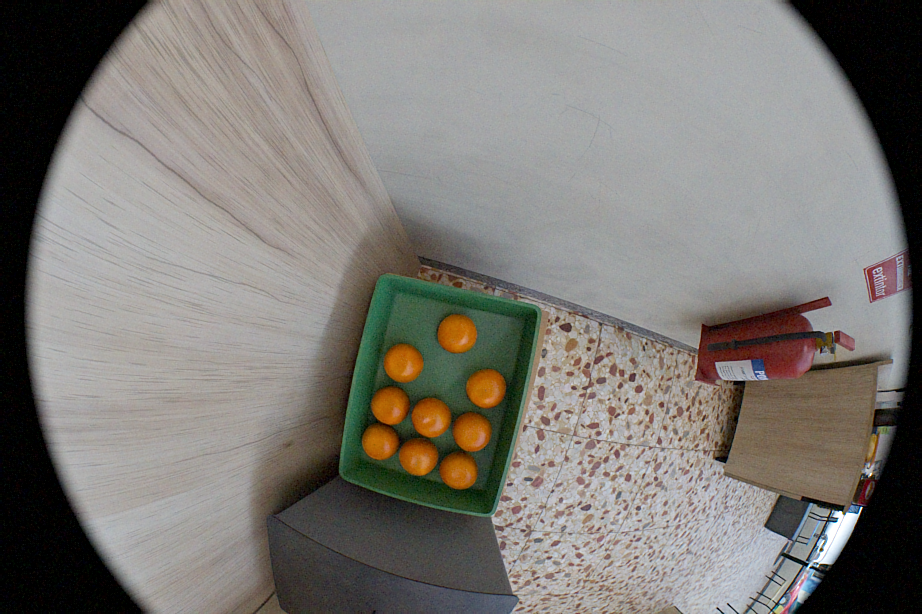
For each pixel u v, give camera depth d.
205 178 0.125
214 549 0.120
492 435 0.467
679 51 0.085
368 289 0.578
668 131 0.174
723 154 0.151
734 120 0.107
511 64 0.177
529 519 0.767
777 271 0.225
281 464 0.337
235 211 0.178
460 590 0.214
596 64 0.144
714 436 0.800
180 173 0.095
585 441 0.830
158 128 0.051
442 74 0.207
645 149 0.214
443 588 0.214
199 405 0.165
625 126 0.199
